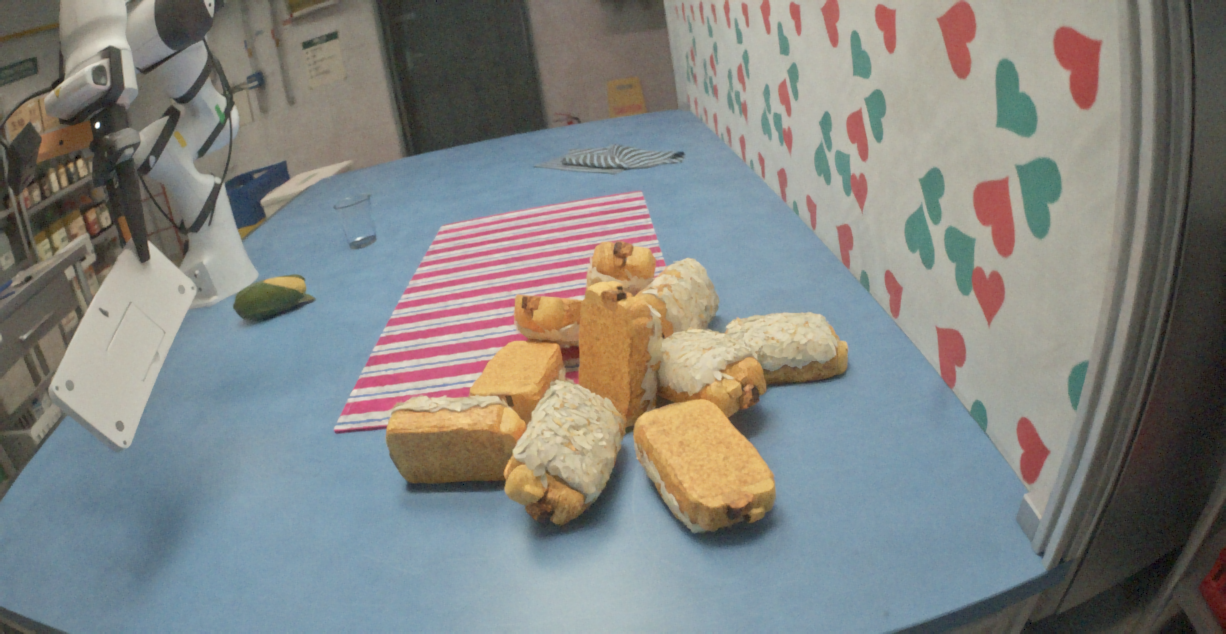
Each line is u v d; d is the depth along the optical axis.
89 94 0.401
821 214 0.891
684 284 0.674
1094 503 0.314
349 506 0.533
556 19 3.970
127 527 0.507
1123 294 0.264
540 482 0.465
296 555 0.476
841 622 0.361
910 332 0.640
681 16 1.783
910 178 0.579
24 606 0.369
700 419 0.509
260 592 0.435
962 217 0.488
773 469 0.509
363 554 0.476
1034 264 0.387
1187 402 0.608
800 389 0.601
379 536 0.495
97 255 3.587
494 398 0.532
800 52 0.828
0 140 0.354
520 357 0.639
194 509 0.537
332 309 0.957
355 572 0.457
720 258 0.904
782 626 0.369
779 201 1.087
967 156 0.459
